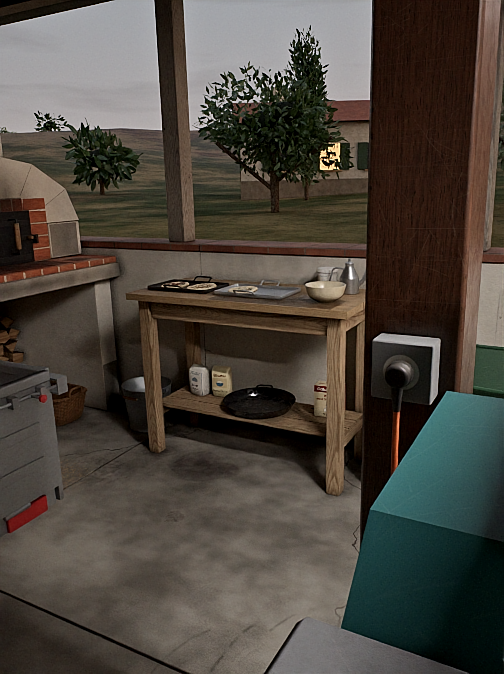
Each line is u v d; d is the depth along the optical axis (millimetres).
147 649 1710
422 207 780
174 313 2727
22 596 1946
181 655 1685
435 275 793
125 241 3366
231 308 2500
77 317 3466
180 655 1685
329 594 1919
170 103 3058
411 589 310
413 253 800
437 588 306
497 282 2459
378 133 785
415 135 763
